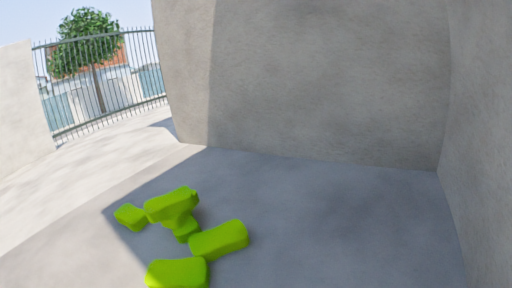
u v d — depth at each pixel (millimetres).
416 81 567
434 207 465
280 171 898
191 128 1389
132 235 585
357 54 658
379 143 739
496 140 227
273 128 1008
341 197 649
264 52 867
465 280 215
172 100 1397
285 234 542
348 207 594
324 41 707
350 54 673
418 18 470
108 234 584
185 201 577
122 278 405
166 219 548
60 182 1100
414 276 299
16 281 244
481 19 216
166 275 391
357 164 829
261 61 895
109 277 400
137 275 422
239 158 1098
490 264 156
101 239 554
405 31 519
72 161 1592
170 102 1421
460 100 417
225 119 1167
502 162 199
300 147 964
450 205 432
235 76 1008
